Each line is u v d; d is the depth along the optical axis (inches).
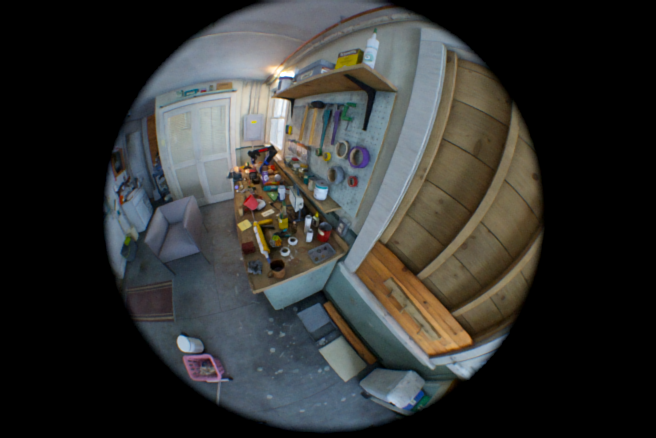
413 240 21.33
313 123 30.53
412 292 19.92
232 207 89.95
